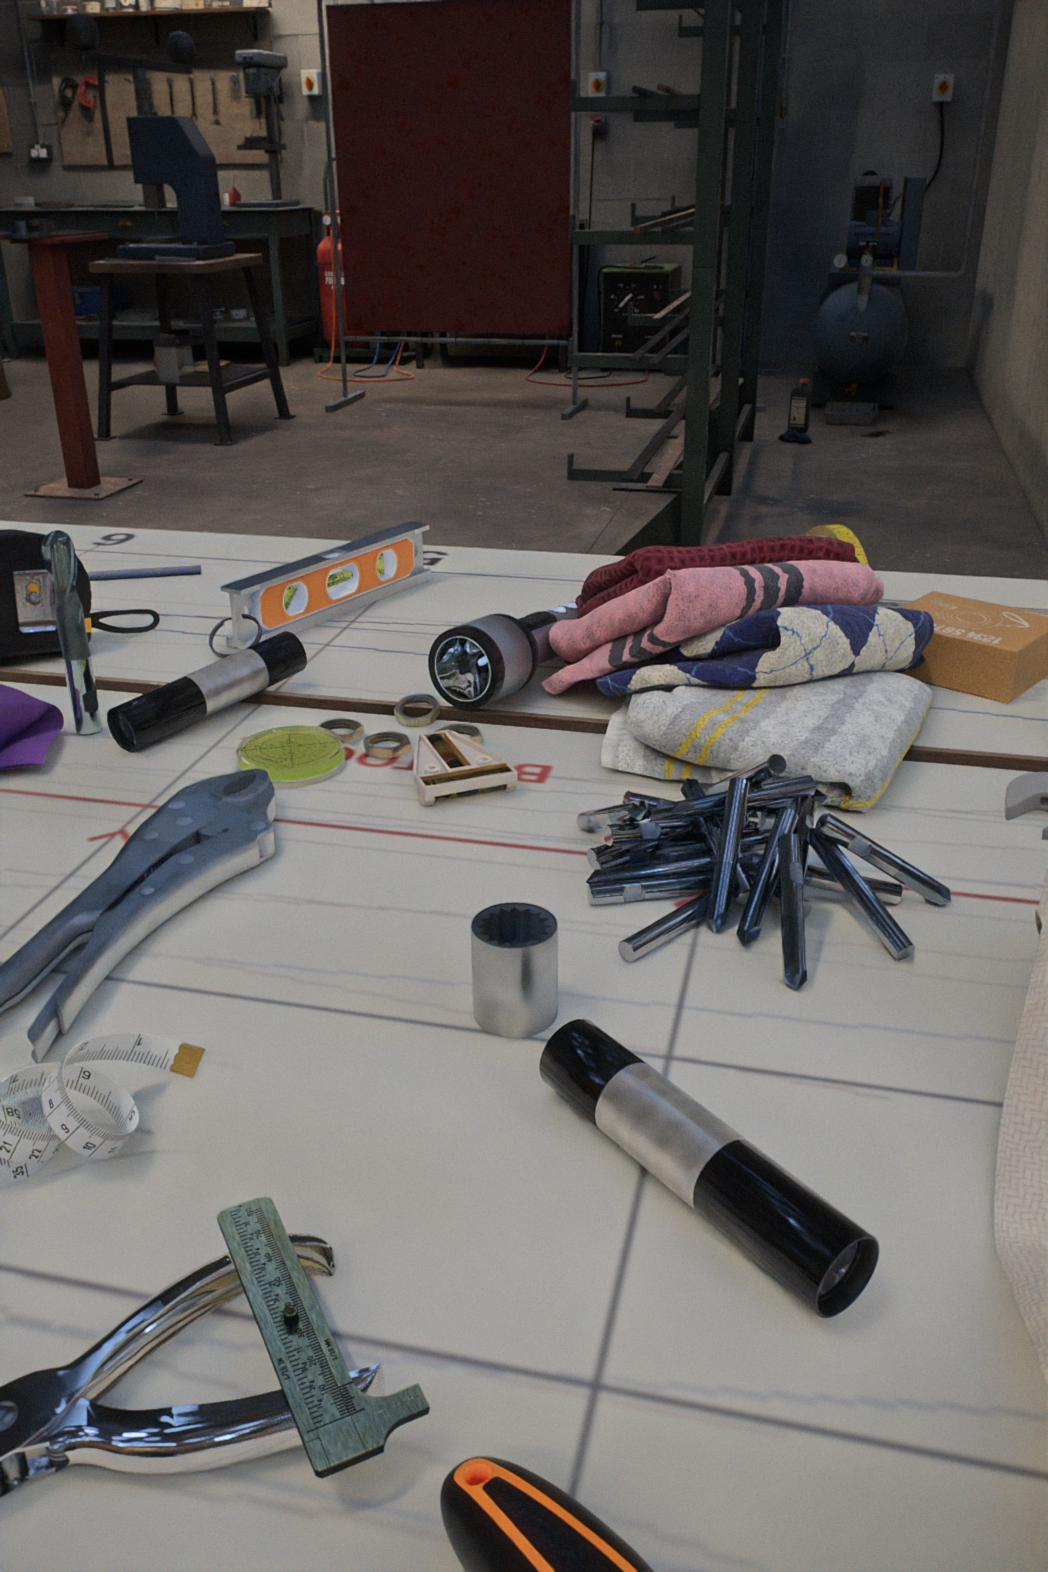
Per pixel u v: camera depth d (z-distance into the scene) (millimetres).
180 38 5646
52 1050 495
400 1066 484
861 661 733
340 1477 333
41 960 528
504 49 5723
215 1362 365
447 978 536
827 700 704
